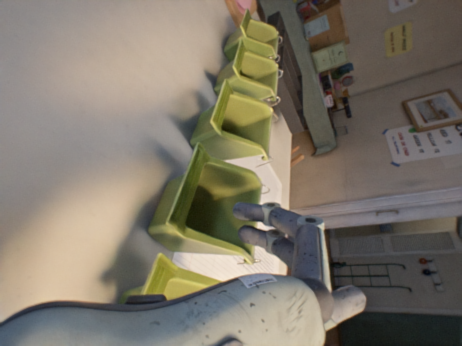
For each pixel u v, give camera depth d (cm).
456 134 196.4
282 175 67.7
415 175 189.6
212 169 26.6
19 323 6.0
